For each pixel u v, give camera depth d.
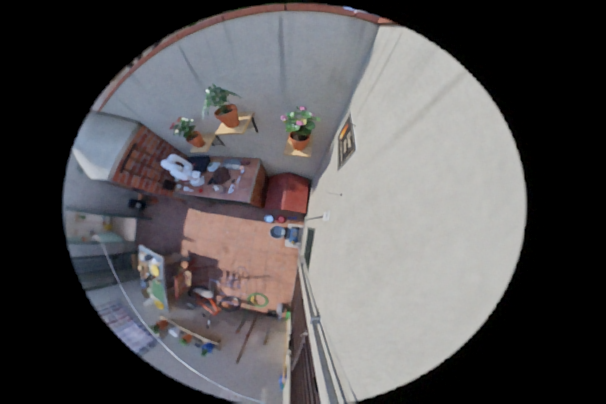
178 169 0.725
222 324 1.134
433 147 0.106
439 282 0.074
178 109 0.487
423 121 0.111
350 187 0.412
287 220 1.952
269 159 1.251
